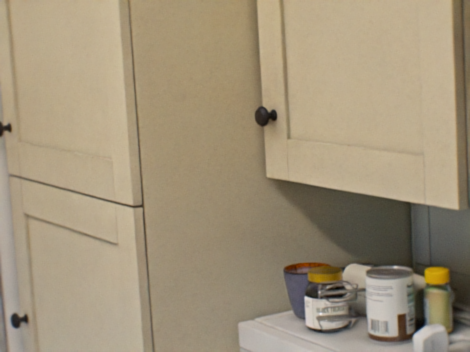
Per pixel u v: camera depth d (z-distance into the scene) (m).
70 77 2.066
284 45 1.906
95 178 2.005
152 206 1.903
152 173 1.898
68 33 2.049
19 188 2.344
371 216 2.142
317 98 1.847
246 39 1.968
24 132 2.302
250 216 2.004
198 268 1.959
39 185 2.244
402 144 1.676
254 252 2.015
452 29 1.543
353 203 2.118
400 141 1.679
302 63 1.871
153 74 1.882
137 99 1.871
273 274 2.040
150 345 1.926
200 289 1.965
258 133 1.998
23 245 2.365
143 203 1.897
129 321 1.954
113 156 1.928
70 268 2.179
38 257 2.321
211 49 1.934
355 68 1.751
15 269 2.431
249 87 1.980
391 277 1.776
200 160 1.943
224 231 1.980
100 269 2.055
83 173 2.048
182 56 1.907
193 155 1.935
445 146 1.583
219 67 1.945
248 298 2.017
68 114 2.095
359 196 2.124
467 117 1.568
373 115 1.727
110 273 2.019
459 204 1.576
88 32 1.974
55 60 2.116
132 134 1.874
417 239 2.175
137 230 1.894
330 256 2.102
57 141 2.157
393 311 1.784
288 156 1.927
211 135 1.949
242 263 2.004
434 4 1.567
